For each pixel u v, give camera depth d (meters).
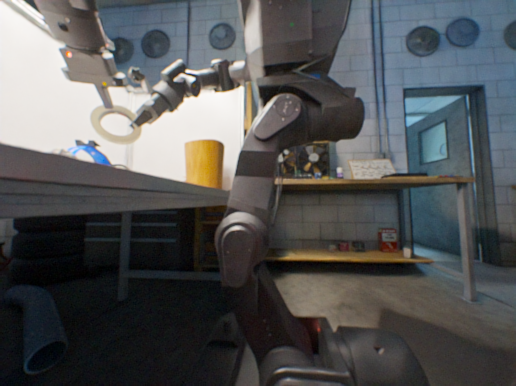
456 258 2.012
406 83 1.930
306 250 1.738
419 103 2.978
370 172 1.687
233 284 0.375
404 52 1.957
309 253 1.637
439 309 1.067
